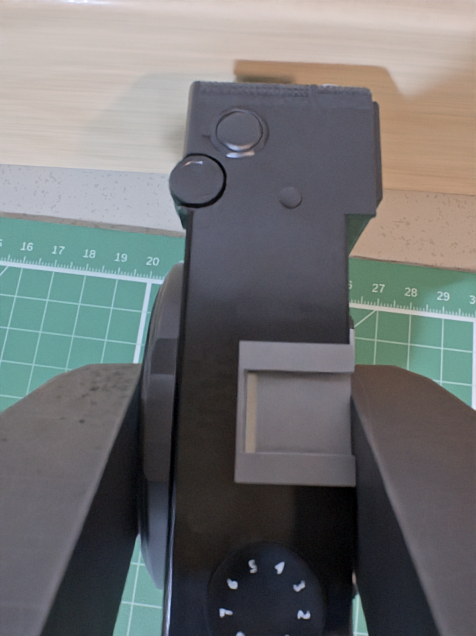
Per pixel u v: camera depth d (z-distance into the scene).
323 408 0.084
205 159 0.092
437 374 0.152
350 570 0.077
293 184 0.092
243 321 0.086
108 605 0.069
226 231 0.089
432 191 0.167
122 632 0.135
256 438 0.083
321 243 0.089
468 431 0.075
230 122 0.094
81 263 0.160
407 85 0.119
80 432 0.074
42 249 0.161
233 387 0.083
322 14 0.103
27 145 0.156
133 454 0.085
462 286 0.159
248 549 0.076
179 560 0.077
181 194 0.091
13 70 0.124
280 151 0.093
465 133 0.135
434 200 0.169
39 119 0.143
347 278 0.088
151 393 0.083
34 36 0.112
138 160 0.161
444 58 0.110
